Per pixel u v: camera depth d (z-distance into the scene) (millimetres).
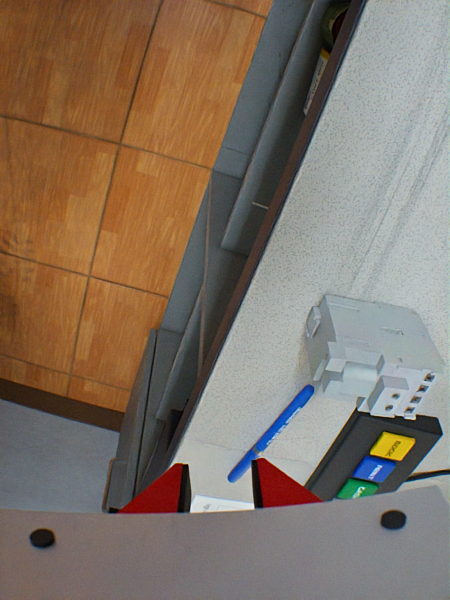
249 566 95
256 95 1050
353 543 98
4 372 1685
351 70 277
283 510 114
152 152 1236
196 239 1260
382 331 342
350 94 286
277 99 731
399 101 286
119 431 1696
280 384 423
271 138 768
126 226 1356
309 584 87
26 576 92
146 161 1250
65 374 1675
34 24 1041
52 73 1116
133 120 1188
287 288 368
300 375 417
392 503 111
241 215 846
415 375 321
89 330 1562
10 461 1465
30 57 1089
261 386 425
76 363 1644
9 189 1295
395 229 338
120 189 1295
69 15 1032
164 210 1327
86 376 1676
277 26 958
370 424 429
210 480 504
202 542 104
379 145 304
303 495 147
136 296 1485
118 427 1707
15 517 114
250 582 90
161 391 1237
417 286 364
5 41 1062
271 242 348
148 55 1094
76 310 1520
